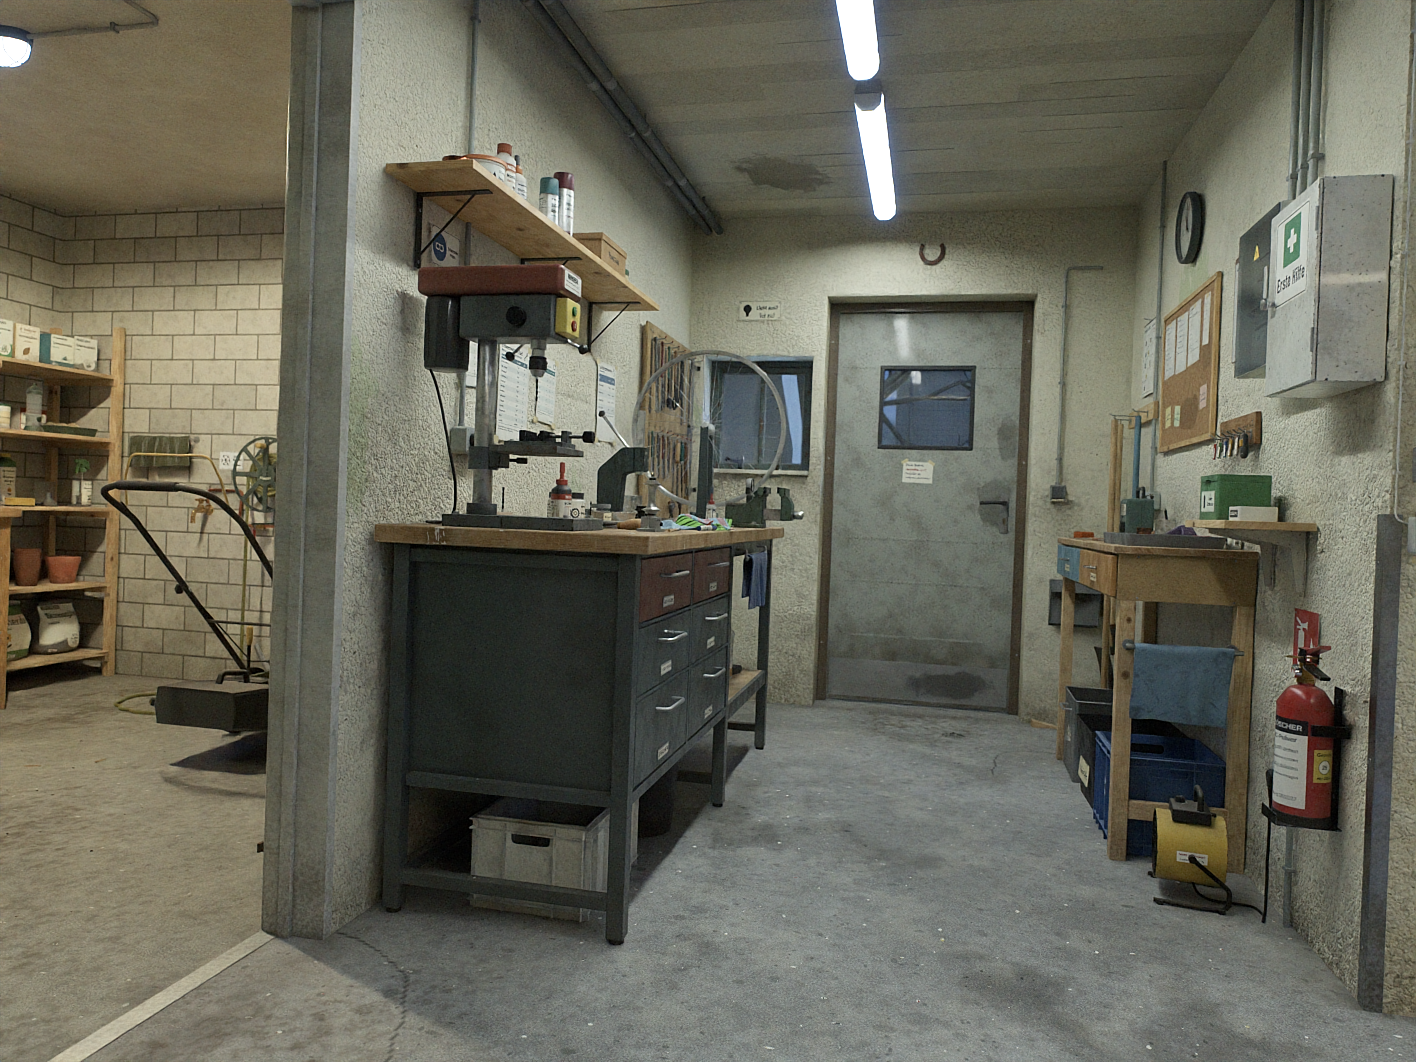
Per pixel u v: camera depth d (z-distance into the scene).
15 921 2.093
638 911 2.263
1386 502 1.921
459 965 1.968
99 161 4.212
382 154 2.169
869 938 2.164
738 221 4.866
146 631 4.888
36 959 1.929
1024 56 3.054
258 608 4.741
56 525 5.015
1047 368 4.528
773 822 2.950
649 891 2.384
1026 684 4.545
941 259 4.629
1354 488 2.064
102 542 4.950
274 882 2.082
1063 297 4.490
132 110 3.632
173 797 2.979
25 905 2.175
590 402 3.546
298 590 2.056
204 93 3.453
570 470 3.368
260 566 4.738
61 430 4.623
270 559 4.726
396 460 2.269
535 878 2.217
